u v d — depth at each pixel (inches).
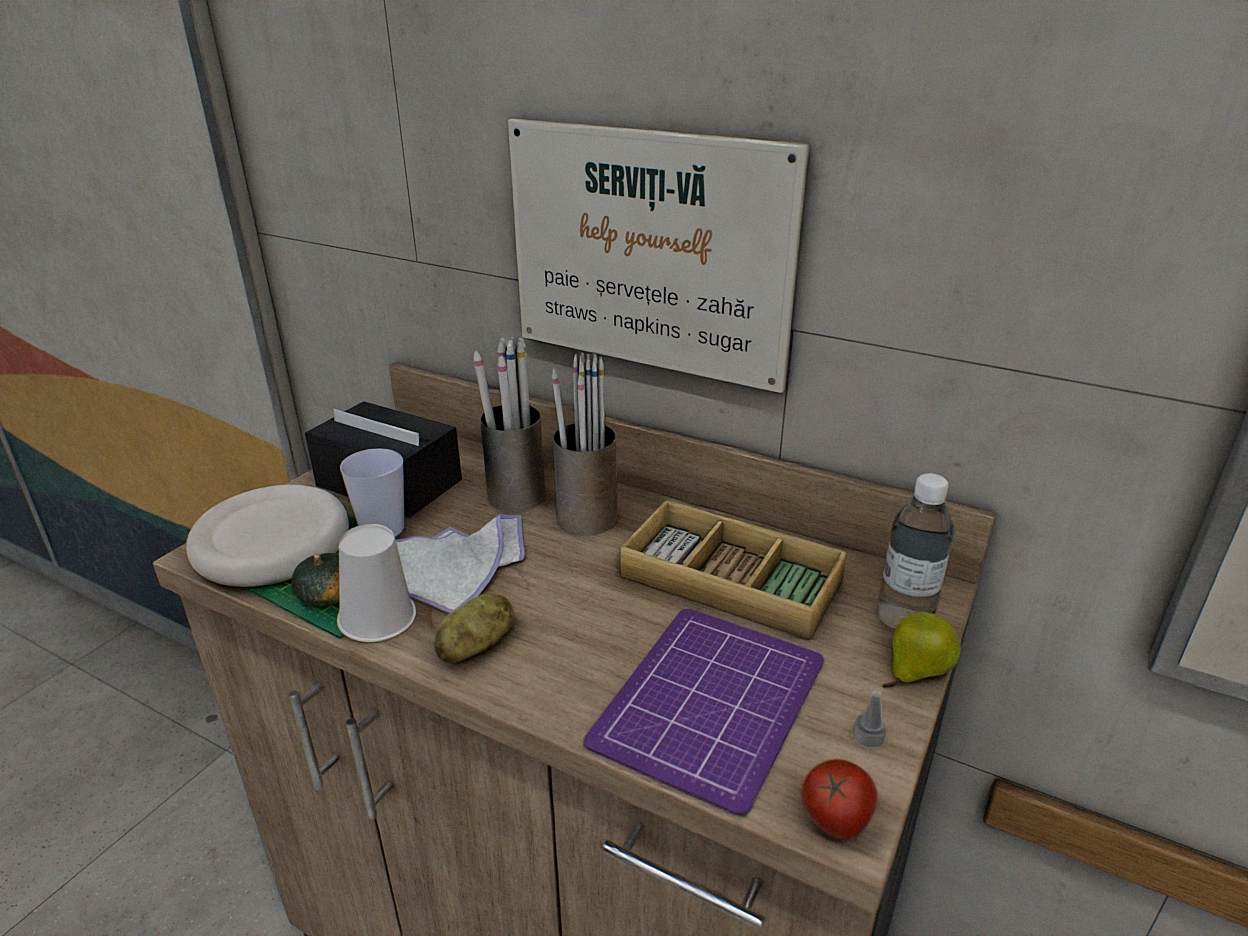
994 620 43.25
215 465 70.62
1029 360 36.86
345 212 52.52
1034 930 51.17
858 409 41.75
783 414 43.90
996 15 31.96
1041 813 46.06
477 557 42.91
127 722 82.00
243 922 64.75
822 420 42.97
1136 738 42.32
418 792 42.46
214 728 81.33
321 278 56.18
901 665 35.73
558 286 46.31
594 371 42.54
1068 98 32.02
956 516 40.92
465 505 48.35
